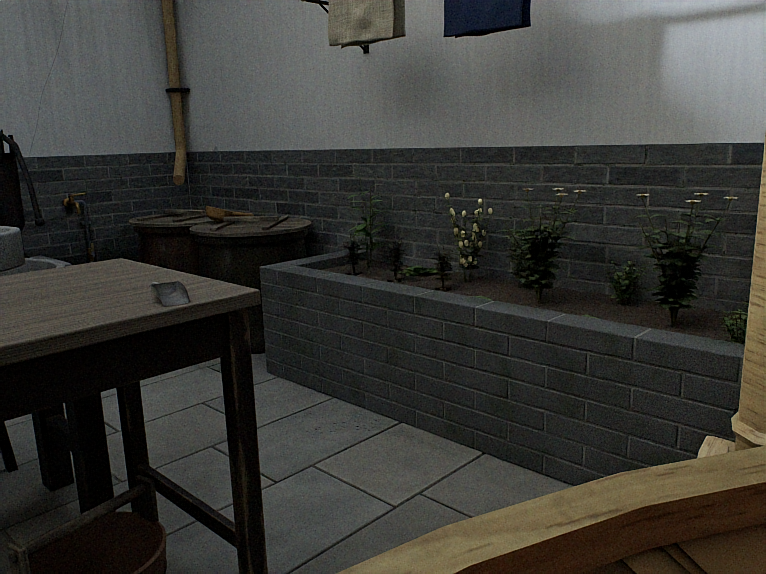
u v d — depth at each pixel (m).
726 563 0.122
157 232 3.345
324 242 3.289
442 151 2.671
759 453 0.128
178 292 1.178
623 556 0.114
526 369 1.911
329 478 1.956
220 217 3.203
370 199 2.814
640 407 1.686
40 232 3.504
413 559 0.100
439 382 2.161
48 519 1.781
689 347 1.575
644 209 2.140
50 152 3.487
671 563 0.118
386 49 2.781
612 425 1.751
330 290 2.466
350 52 2.930
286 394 2.618
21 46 3.321
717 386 1.543
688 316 1.976
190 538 1.676
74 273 1.427
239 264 2.946
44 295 1.220
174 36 3.797
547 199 2.379
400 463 2.034
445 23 2.156
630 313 2.047
